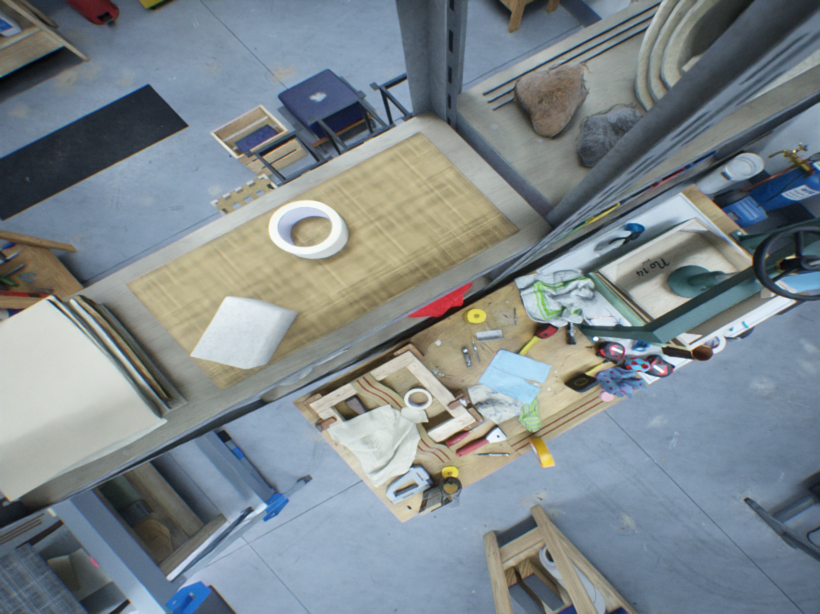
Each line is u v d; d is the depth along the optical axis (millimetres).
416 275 345
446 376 883
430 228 347
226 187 1808
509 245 349
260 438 1715
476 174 354
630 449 1703
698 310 572
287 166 1814
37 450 290
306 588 1663
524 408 860
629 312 841
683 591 1655
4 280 1536
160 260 349
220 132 1605
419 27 259
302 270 345
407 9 240
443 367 884
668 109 164
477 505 1687
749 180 1793
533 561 1466
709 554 1666
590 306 868
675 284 796
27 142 1830
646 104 350
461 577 1664
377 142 357
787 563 1662
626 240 839
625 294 799
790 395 1718
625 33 365
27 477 289
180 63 1858
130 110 1834
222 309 292
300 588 1663
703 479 1691
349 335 343
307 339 341
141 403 295
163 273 346
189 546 1461
